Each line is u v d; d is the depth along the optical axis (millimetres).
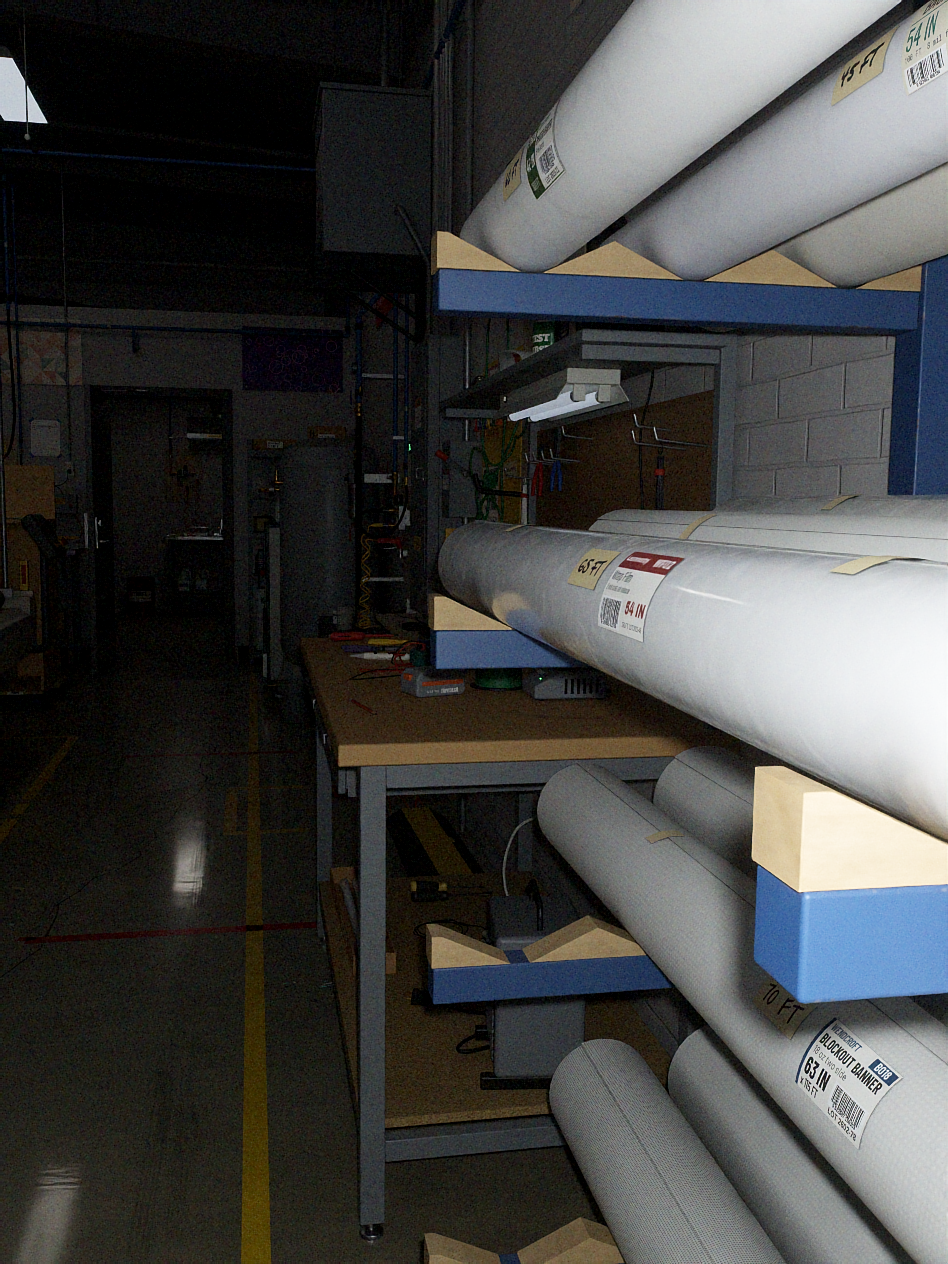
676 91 756
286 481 6930
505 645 1333
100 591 8586
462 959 1367
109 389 9116
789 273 1345
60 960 3265
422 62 5623
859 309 1366
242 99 8471
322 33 6265
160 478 13119
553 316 1312
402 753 1911
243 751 6003
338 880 3330
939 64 764
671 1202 1327
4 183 5850
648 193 982
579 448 2911
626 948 1404
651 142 840
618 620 803
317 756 3317
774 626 577
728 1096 1573
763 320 1345
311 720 6870
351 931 2960
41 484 7541
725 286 1332
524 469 3515
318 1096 2536
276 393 9370
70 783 5289
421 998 2526
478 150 4276
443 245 1268
